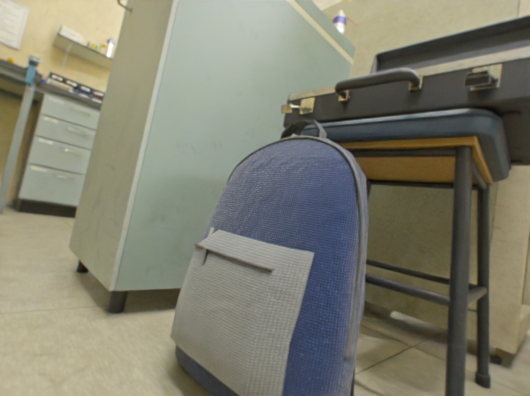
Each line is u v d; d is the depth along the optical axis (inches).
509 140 19.38
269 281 13.20
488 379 22.80
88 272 34.35
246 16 29.76
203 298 15.05
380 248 37.87
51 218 75.85
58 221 72.65
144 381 16.02
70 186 80.87
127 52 32.07
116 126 29.58
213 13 27.13
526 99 14.36
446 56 33.02
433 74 17.41
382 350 26.76
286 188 16.15
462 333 14.45
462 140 16.48
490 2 34.11
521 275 27.81
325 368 12.44
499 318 28.35
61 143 78.82
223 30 27.99
